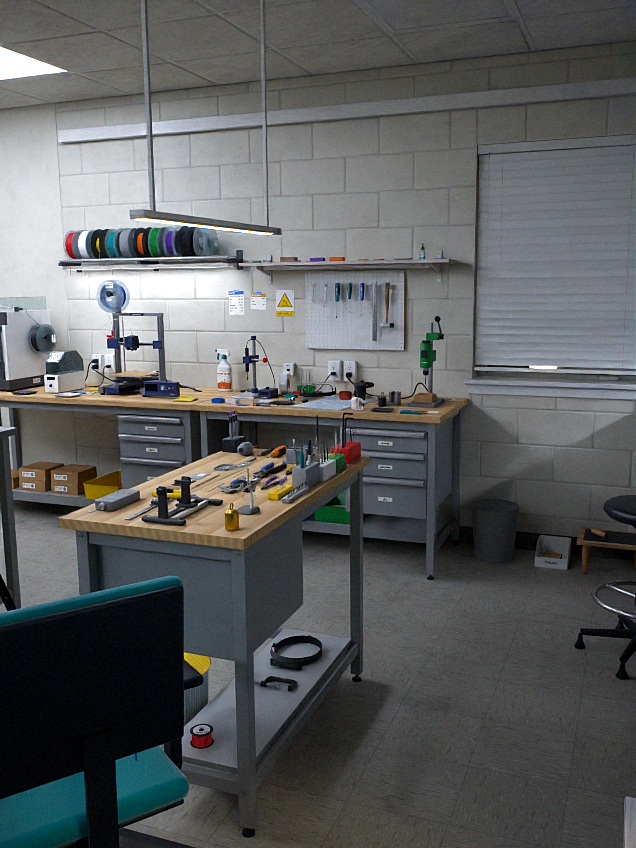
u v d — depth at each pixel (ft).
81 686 5.240
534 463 15.143
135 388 16.774
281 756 8.790
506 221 14.704
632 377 14.826
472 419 15.430
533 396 14.955
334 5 11.541
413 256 15.353
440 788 8.207
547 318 14.709
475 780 8.332
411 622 12.197
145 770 6.155
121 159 17.250
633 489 14.582
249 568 7.139
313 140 15.682
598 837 7.463
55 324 18.538
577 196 14.237
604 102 13.756
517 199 14.606
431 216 15.101
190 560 7.403
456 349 15.327
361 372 16.078
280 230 9.715
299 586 8.568
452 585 13.656
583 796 8.056
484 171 14.749
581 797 8.041
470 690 10.159
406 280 15.462
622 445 14.530
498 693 10.078
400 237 15.371
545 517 15.231
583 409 14.672
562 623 12.104
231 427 10.382
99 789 5.372
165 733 5.683
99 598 5.250
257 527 7.213
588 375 15.096
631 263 14.097
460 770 8.505
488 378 15.355
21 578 14.198
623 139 13.746
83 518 7.548
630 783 8.255
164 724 5.661
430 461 13.571
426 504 13.731
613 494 14.720
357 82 15.199
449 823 7.677
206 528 7.200
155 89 16.431
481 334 15.190
